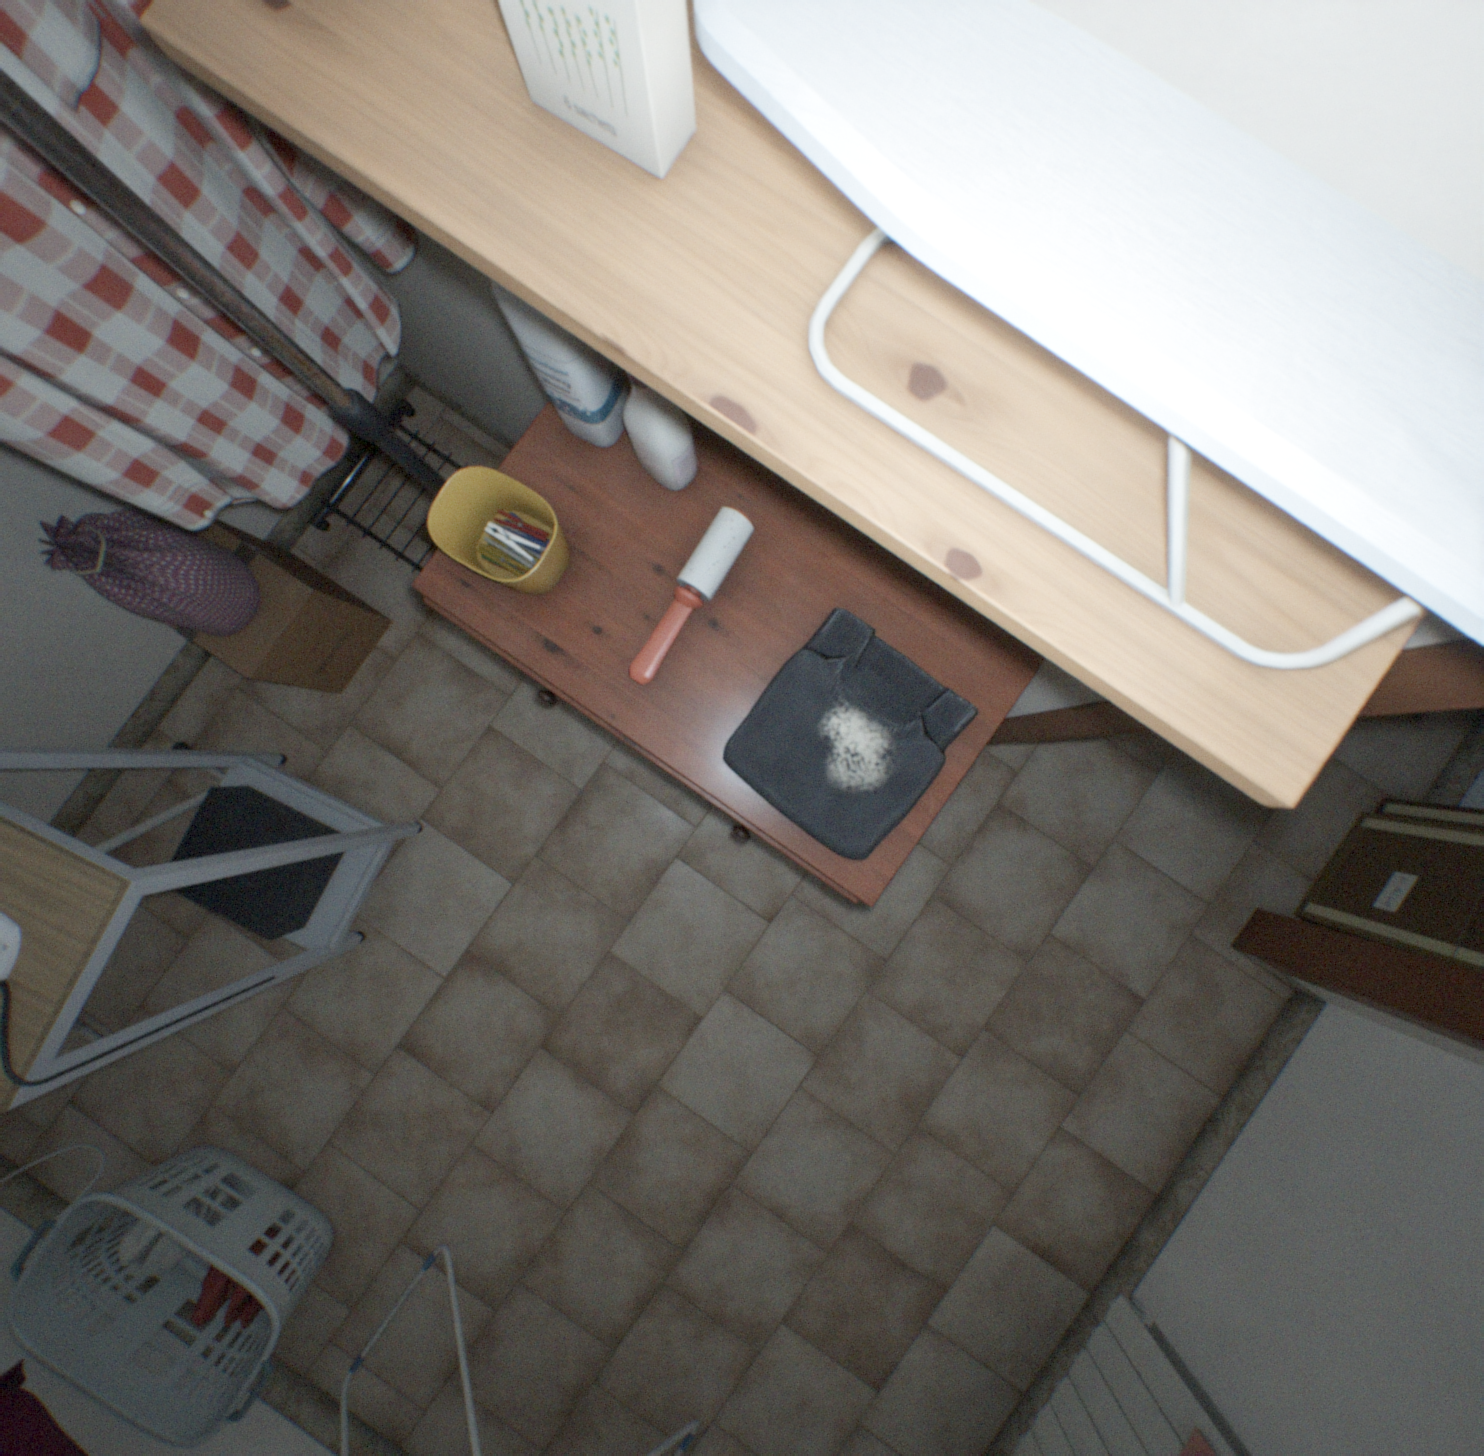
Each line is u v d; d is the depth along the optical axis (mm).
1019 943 1571
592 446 754
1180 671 291
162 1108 1555
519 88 302
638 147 291
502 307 547
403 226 729
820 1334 1533
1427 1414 975
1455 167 225
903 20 198
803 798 678
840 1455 1522
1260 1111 1466
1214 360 195
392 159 301
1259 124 246
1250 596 293
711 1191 1547
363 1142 1552
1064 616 292
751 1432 1524
